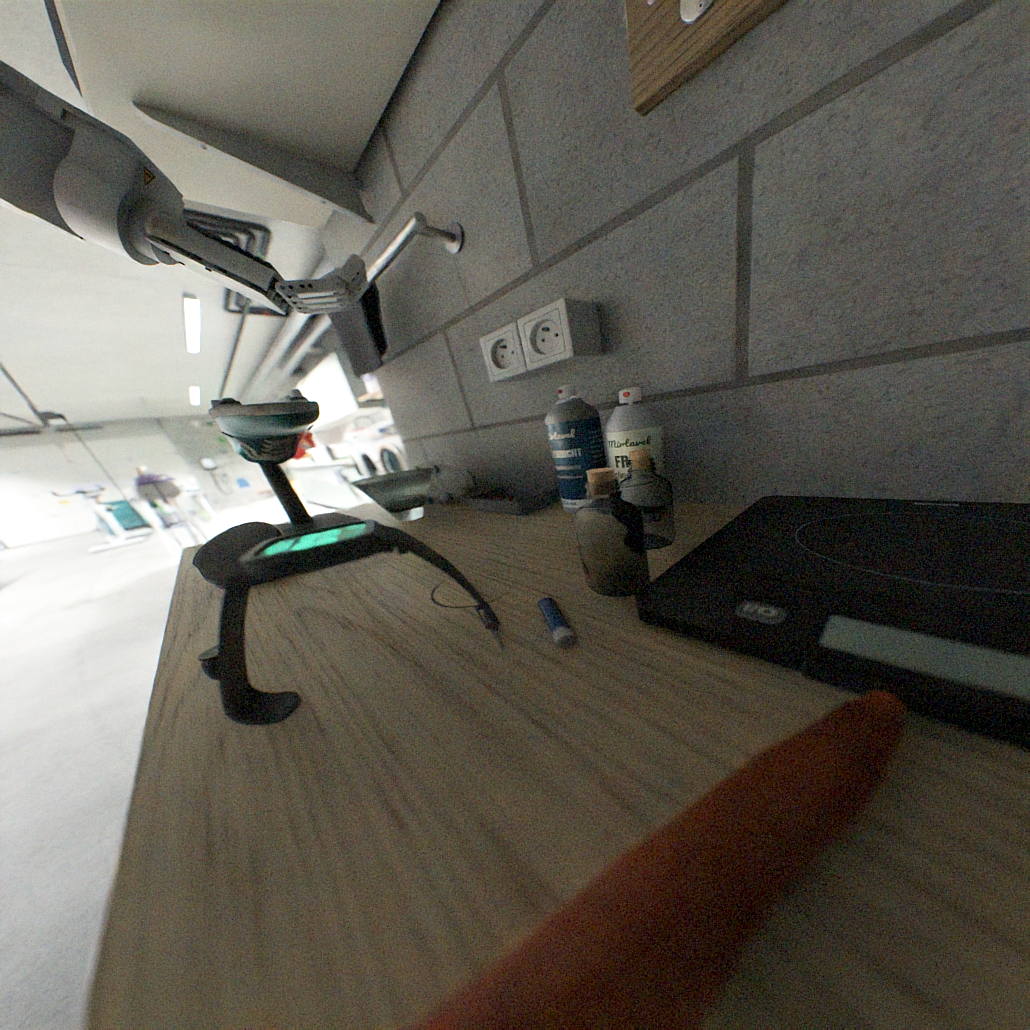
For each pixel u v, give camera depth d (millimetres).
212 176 464
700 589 174
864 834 85
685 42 225
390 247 434
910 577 157
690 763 107
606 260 331
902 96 191
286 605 273
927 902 72
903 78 189
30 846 804
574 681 148
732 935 63
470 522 444
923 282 214
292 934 82
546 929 65
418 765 121
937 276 210
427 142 404
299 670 186
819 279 243
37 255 1977
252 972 77
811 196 229
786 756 91
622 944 60
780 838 74
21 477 6378
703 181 261
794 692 127
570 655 165
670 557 254
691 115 249
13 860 779
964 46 174
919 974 64
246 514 6091
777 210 242
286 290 300
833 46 198
